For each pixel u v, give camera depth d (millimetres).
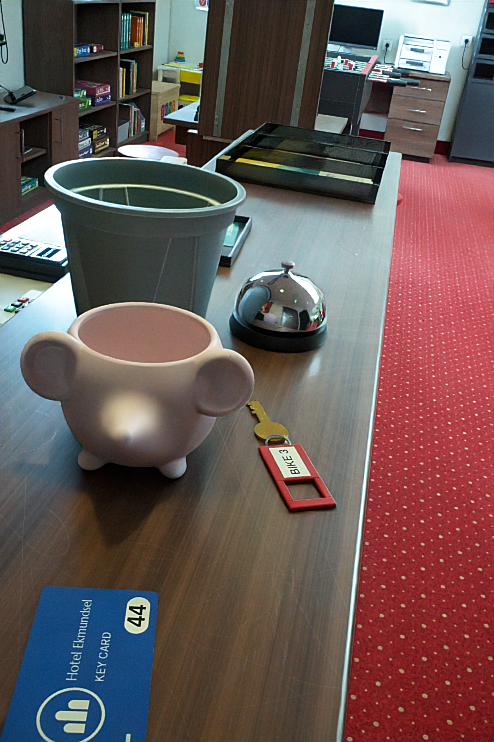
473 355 3241
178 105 6904
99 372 394
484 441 2612
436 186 6079
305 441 486
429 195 5776
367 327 663
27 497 405
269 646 334
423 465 2434
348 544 401
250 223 871
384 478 2343
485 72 6936
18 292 1425
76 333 416
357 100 4429
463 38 6834
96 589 351
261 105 2878
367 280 770
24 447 445
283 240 857
